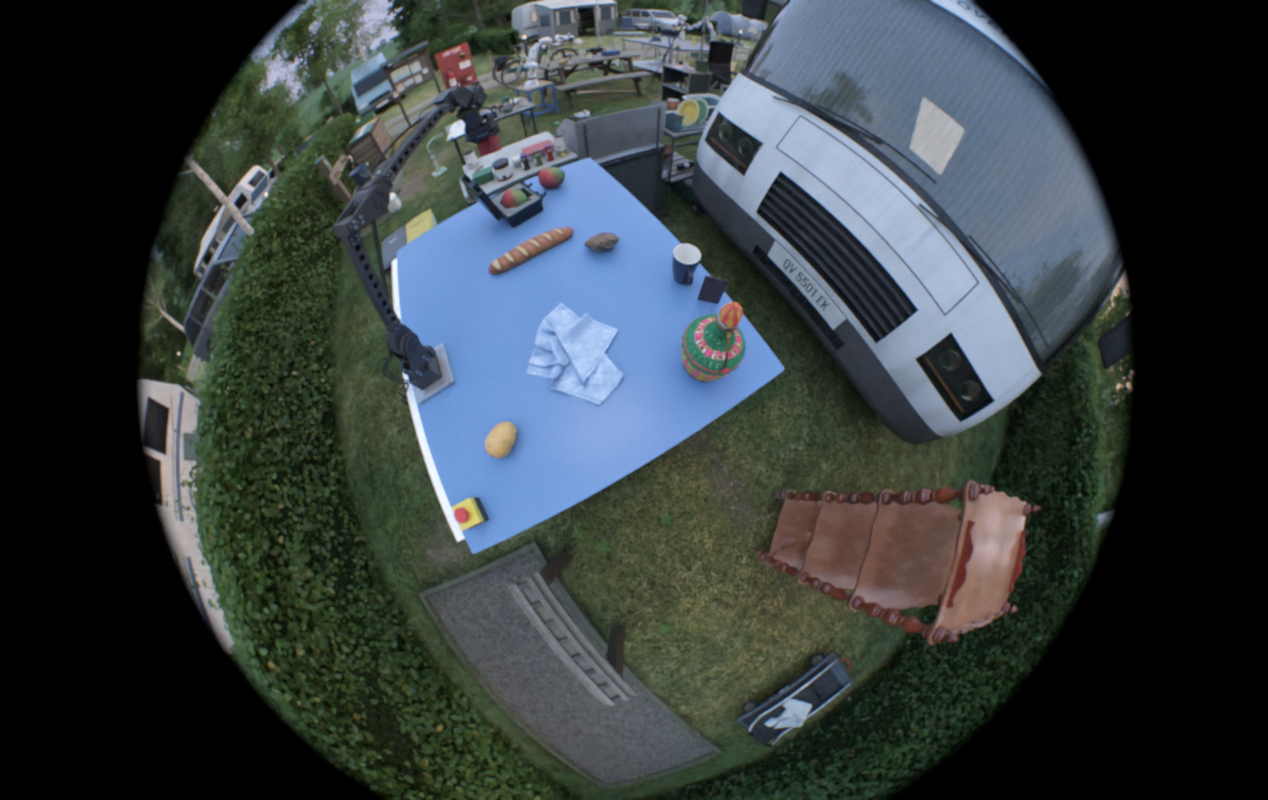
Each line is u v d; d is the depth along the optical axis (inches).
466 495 26.30
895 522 25.69
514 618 47.43
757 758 25.45
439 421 29.06
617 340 32.86
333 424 55.96
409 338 24.59
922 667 21.86
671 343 32.81
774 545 49.33
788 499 52.48
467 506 24.02
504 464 27.72
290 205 43.56
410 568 49.12
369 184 14.72
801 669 40.71
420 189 102.29
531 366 31.57
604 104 128.76
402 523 53.14
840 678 33.44
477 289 35.51
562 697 39.12
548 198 42.23
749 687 40.13
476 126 23.73
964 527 12.90
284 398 37.59
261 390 29.34
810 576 34.57
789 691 34.21
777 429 64.71
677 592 51.54
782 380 68.91
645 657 45.13
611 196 42.19
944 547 22.96
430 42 270.35
